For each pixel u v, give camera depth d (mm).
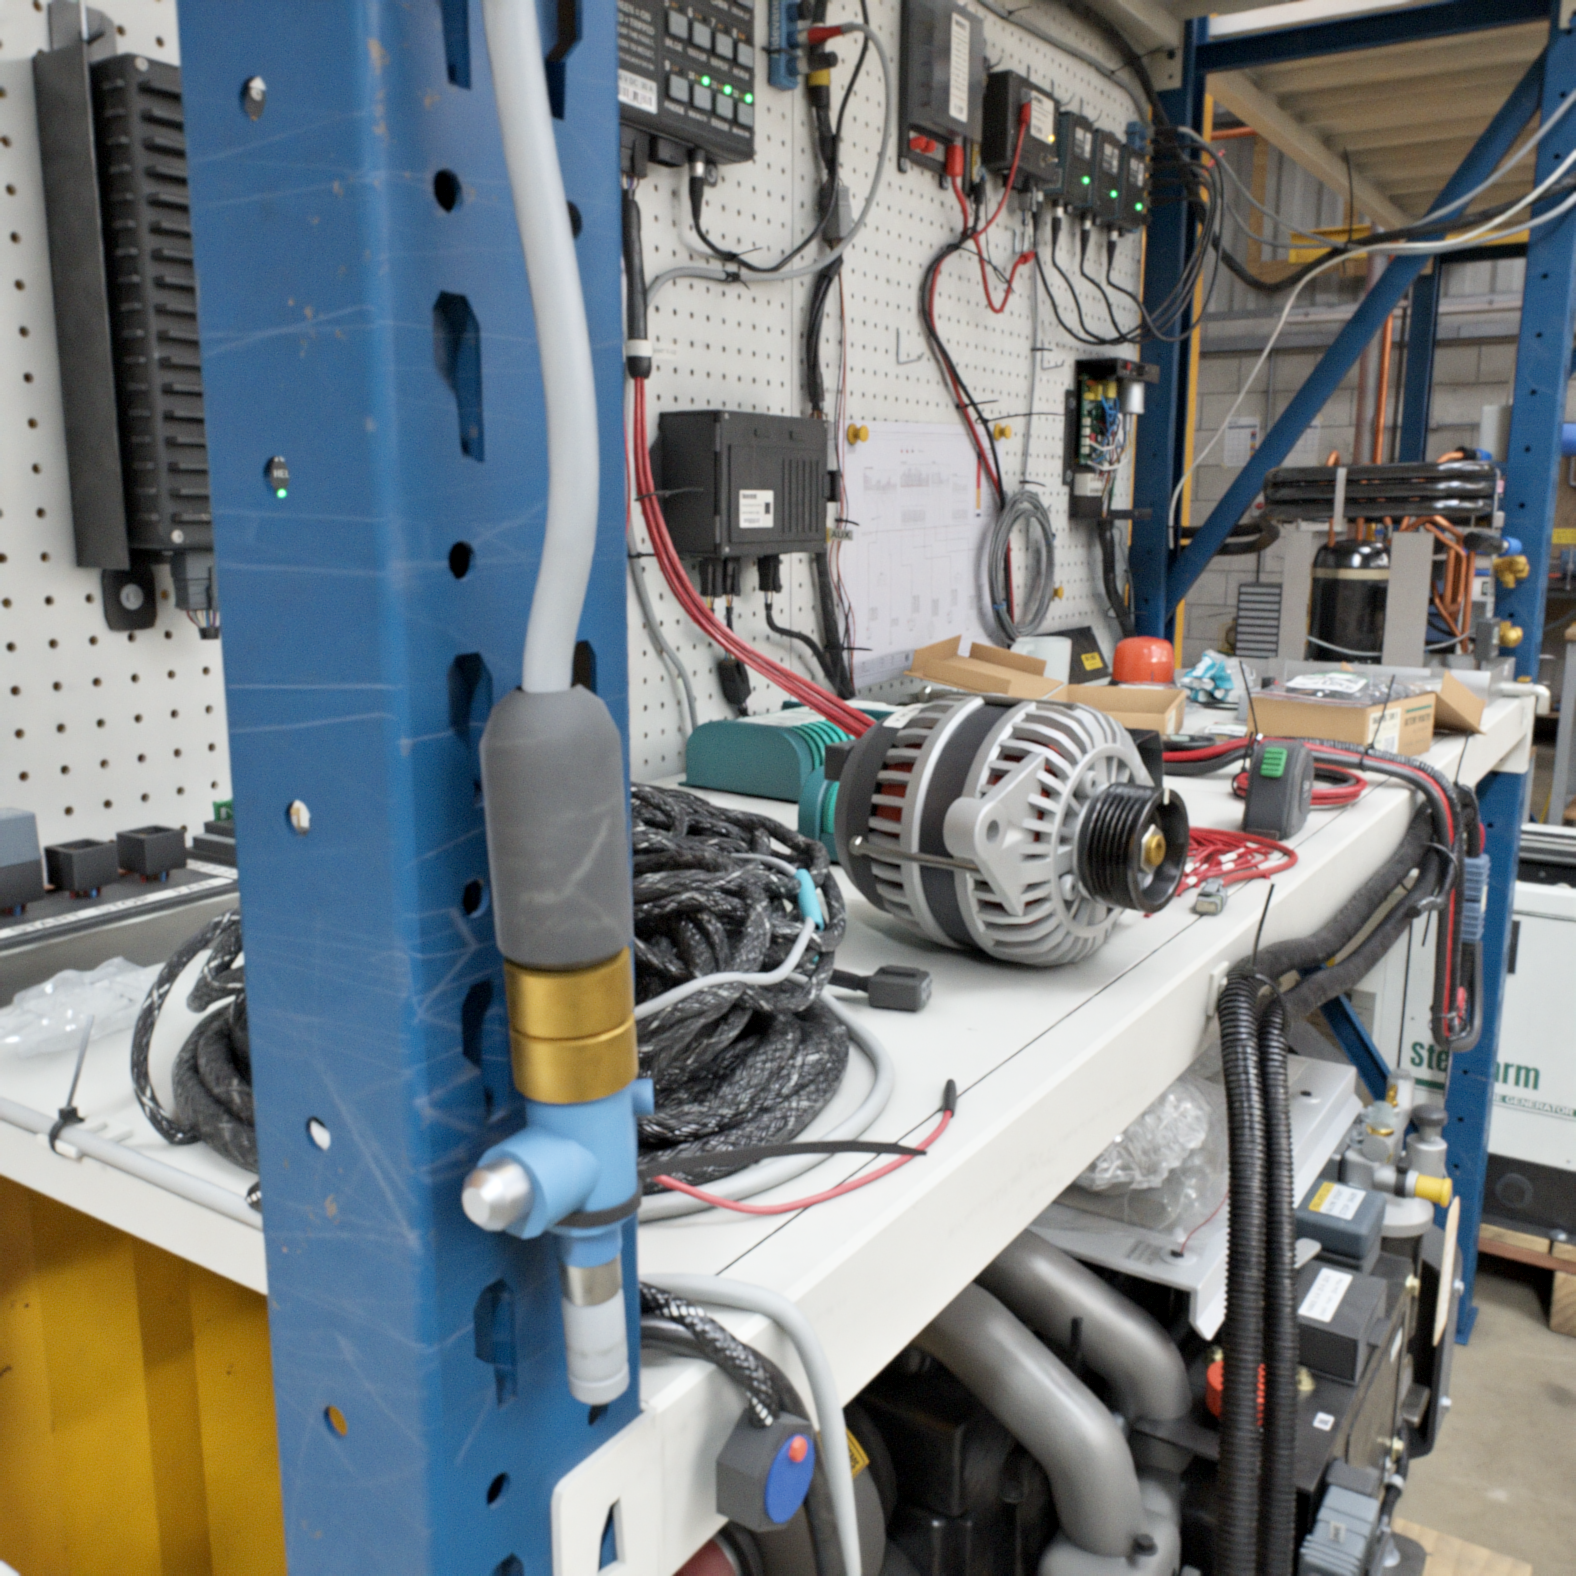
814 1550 466
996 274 1813
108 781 901
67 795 879
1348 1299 1131
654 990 600
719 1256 496
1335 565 2009
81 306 825
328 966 331
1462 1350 2218
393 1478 349
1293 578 1986
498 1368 364
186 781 946
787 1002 589
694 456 1295
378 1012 324
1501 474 1930
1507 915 2126
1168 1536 985
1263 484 2178
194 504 849
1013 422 1932
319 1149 345
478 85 306
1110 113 2091
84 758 886
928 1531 1045
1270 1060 824
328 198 292
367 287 291
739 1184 533
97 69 800
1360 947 1069
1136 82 2159
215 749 962
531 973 323
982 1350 976
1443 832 1324
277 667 324
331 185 291
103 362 822
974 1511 1084
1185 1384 1060
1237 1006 826
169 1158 569
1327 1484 997
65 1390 1022
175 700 933
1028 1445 974
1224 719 1765
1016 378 1925
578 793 311
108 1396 1052
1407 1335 1373
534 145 289
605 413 351
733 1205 517
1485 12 1997
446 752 319
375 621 304
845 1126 581
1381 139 2880
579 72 331
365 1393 350
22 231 820
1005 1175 614
